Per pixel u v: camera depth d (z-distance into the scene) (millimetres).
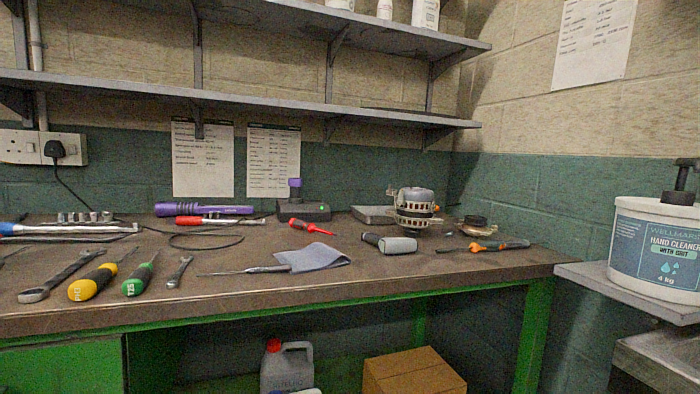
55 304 479
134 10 1004
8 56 921
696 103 693
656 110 760
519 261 824
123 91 842
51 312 464
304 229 997
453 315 1491
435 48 1204
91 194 1048
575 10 943
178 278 584
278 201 1157
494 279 767
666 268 574
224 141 1159
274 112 1128
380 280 653
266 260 718
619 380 525
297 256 741
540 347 934
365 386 1150
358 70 1288
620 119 832
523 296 1117
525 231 1111
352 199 1377
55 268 606
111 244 761
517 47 1150
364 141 1350
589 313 904
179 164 1121
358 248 850
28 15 922
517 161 1145
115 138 1044
